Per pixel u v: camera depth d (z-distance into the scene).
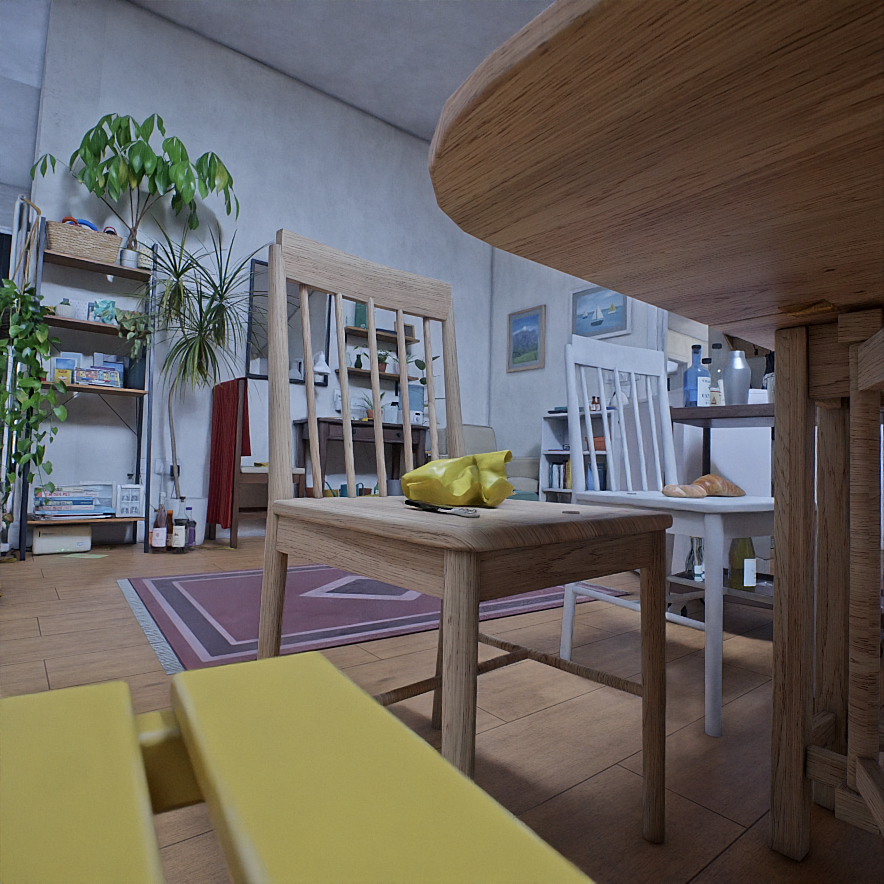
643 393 3.880
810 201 0.410
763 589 1.858
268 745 0.115
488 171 0.384
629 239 0.491
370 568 0.636
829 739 0.816
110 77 3.242
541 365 4.602
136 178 3.094
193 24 3.479
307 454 3.993
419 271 4.644
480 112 0.319
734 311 0.701
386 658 1.460
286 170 3.925
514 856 0.084
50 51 3.056
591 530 0.631
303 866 0.081
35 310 2.767
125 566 2.557
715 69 0.278
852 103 0.298
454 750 0.506
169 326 3.251
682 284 0.606
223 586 2.204
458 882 0.079
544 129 0.334
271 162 3.857
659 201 0.419
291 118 3.954
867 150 0.342
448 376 1.096
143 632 1.604
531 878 0.080
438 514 0.645
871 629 0.630
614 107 0.311
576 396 1.484
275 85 3.882
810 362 0.749
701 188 0.398
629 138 0.340
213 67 3.616
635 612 2.009
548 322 4.597
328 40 3.596
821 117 0.312
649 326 3.853
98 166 2.958
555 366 4.515
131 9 3.313
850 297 0.629
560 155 0.361
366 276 1.001
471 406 4.980
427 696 1.226
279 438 0.823
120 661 1.369
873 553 0.633
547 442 4.241
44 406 3.026
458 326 4.900
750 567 1.766
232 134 3.690
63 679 1.244
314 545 0.730
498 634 1.700
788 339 0.763
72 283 3.116
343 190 4.208
